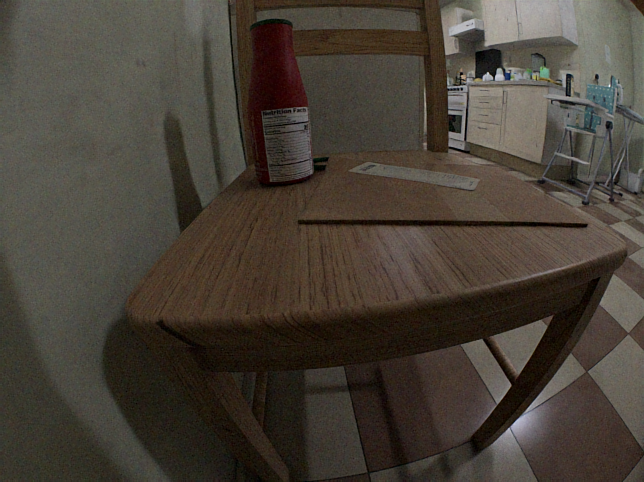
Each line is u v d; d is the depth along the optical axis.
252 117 0.288
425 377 0.516
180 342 0.121
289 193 0.289
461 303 0.124
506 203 0.221
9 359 0.052
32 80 0.070
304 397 0.499
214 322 0.119
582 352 0.450
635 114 1.124
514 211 0.204
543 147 1.734
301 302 0.129
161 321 0.118
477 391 0.457
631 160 1.790
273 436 0.416
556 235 0.166
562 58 1.555
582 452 0.230
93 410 0.102
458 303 0.124
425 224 0.199
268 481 0.300
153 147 0.240
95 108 0.141
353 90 0.701
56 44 0.080
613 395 0.298
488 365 0.511
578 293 0.172
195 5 0.318
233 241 0.193
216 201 0.286
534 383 0.235
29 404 0.054
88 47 0.114
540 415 0.355
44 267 0.094
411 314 0.123
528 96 1.745
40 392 0.065
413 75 0.696
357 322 0.121
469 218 0.196
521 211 0.203
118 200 0.179
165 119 0.266
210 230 0.214
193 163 0.358
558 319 0.211
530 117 1.797
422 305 0.123
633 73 1.306
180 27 0.278
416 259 0.156
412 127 0.772
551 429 0.315
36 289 0.085
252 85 0.274
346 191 0.271
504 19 1.850
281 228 0.208
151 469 0.128
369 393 0.498
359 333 0.125
